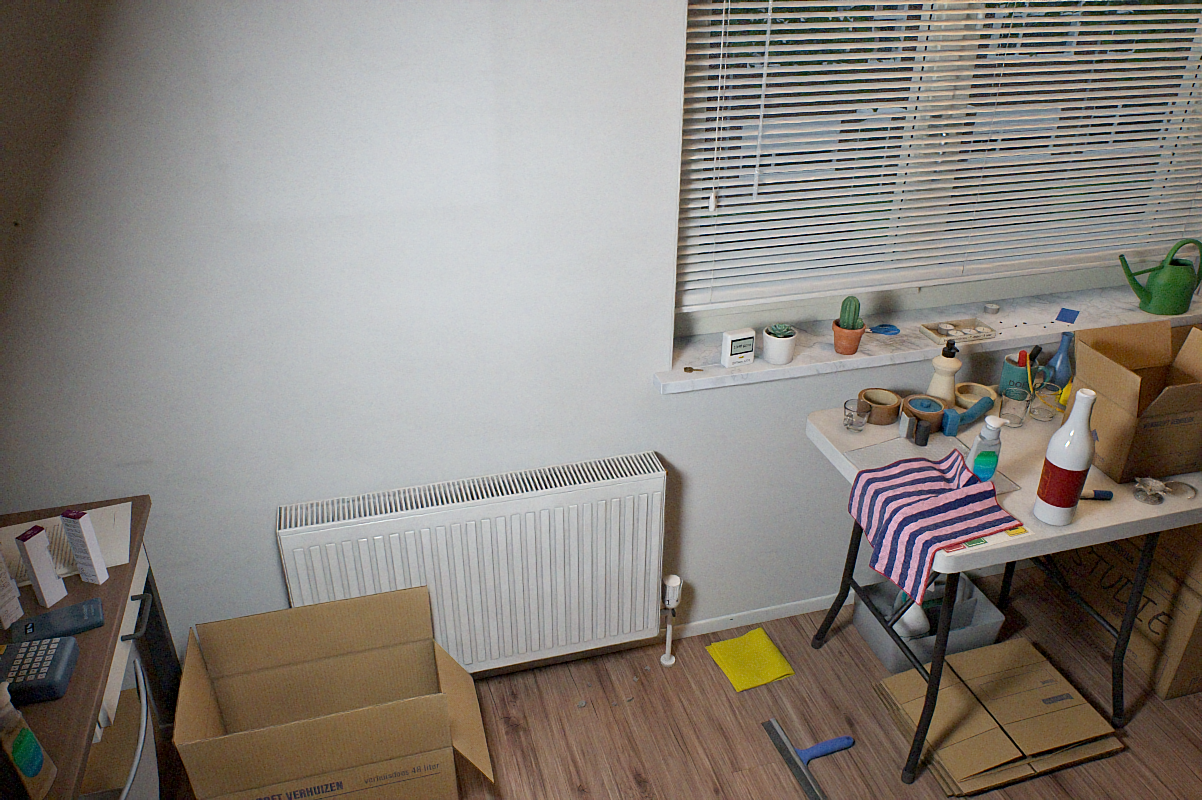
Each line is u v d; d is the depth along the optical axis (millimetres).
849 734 2269
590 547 2155
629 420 2187
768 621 2625
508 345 2009
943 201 2223
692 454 2285
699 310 2168
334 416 1974
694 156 1993
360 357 1928
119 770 1806
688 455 2283
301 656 2011
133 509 1827
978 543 1771
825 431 2144
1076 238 2386
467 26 1686
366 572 2016
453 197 1825
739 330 2145
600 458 2169
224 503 1998
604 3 1733
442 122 1753
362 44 1652
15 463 1831
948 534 1789
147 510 1844
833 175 2106
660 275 2031
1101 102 2216
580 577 2195
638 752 2220
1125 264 2372
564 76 1775
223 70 1610
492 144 1798
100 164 1625
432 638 2089
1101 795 2112
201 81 1608
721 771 2172
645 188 1927
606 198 1914
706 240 2095
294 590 1992
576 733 2270
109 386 1812
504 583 2135
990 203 2275
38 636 1489
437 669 2017
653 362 2130
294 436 1970
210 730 1892
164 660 2002
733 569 2506
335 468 2033
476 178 1820
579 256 1958
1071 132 2227
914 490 1904
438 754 1822
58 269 1686
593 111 1822
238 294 1798
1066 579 2664
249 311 1819
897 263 2273
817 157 2075
